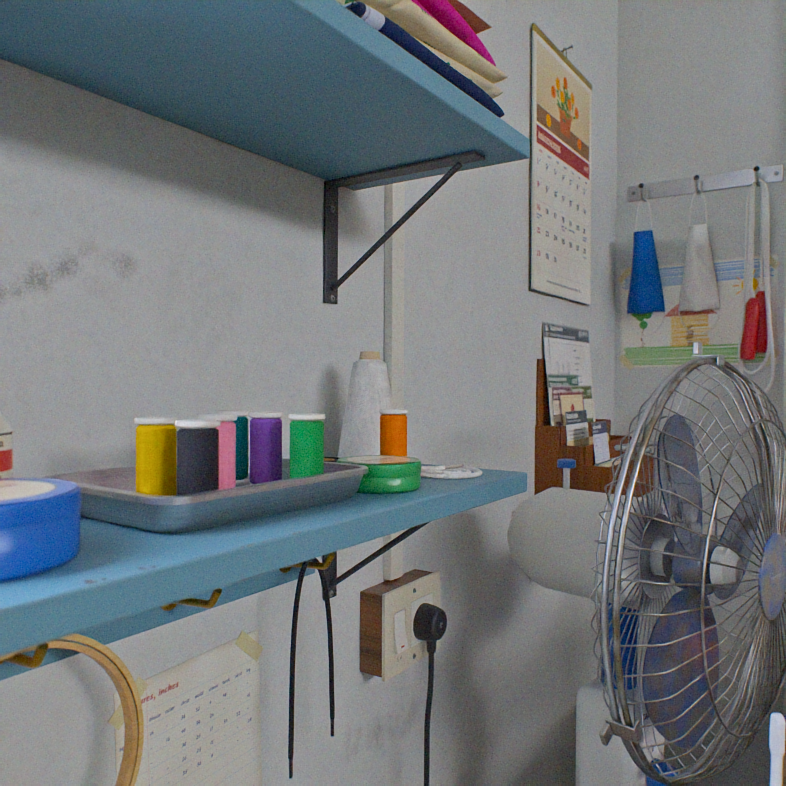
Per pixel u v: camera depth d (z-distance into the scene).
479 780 1.013
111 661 0.468
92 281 0.499
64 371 0.483
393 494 0.510
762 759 1.369
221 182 0.597
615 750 0.771
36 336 0.466
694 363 0.701
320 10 0.393
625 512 0.597
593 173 1.391
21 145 0.457
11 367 0.453
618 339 1.516
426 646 0.817
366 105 0.514
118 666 0.468
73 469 0.489
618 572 0.587
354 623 0.760
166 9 0.382
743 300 1.360
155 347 0.544
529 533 0.828
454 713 0.948
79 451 0.493
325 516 0.426
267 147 0.608
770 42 1.349
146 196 0.536
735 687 1.394
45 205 0.470
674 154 1.448
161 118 0.542
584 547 0.778
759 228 1.362
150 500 0.362
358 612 0.766
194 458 0.391
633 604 0.769
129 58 0.441
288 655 0.674
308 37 0.413
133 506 0.377
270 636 0.653
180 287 0.563
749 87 1.370
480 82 0.598
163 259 0.549
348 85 0.479
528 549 0.828
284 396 0.665
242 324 0.619
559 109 1.213
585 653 1.388
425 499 0.494
